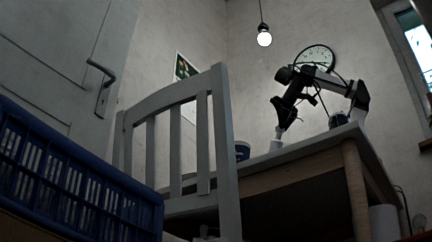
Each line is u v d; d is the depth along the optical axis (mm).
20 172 533
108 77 1303
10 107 498
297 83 1450
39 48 1099
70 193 548
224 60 2559
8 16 1029
